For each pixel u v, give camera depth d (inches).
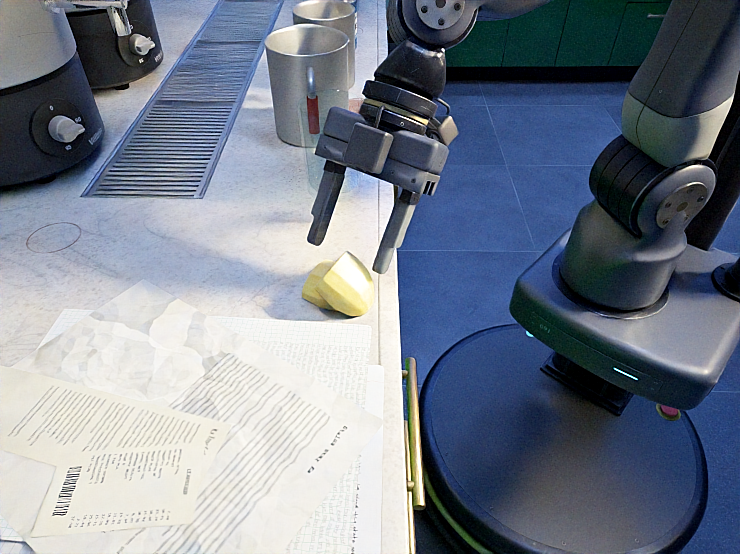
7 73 23.06
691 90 22.39
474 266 74.91
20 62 23.24
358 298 19.86
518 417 45.52
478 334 52.42
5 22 22.26
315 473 15.65
